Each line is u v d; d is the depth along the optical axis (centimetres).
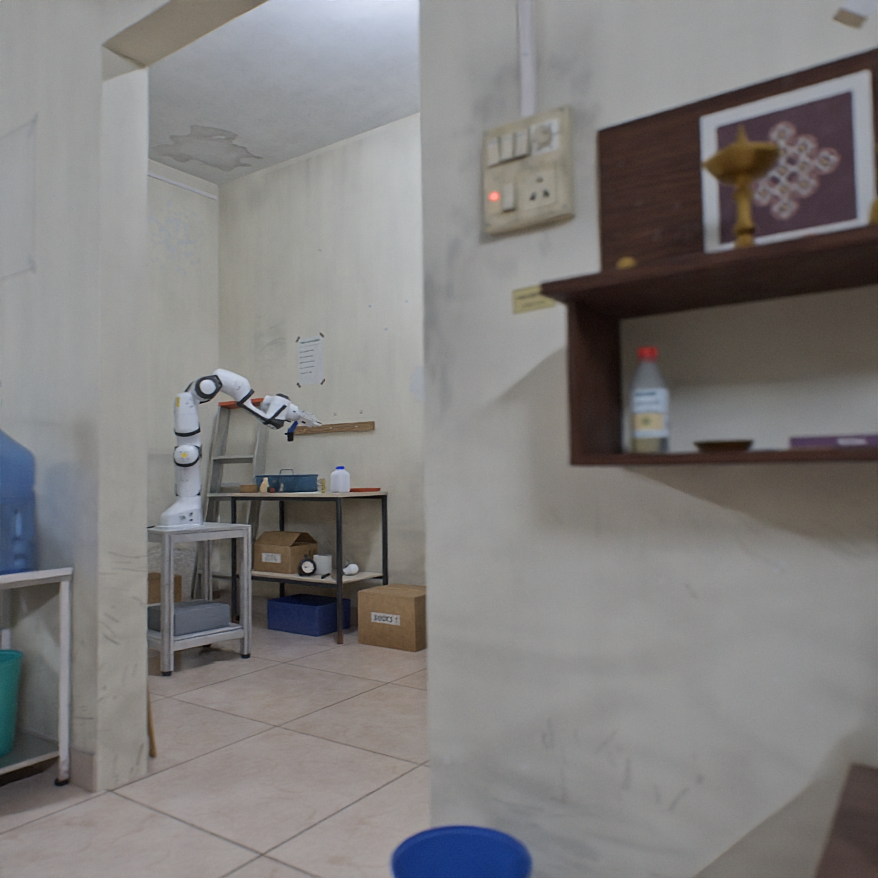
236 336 483.7
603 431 111.4
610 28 121.4
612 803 117.6
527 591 127.4
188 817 185.0
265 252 469.8
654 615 114.6
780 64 106.3
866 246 80.9
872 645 97.8
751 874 105.5
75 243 215.2
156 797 196.9
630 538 117.1
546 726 124.6
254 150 445.7
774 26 106.9
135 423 214.5
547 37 128.1
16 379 233.2
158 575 428.7
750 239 94.9
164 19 199.5
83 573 207.9
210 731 247.1
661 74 116.3
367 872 158.2
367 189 421.8
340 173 434.3
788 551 103.9
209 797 196.4
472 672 133.3
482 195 134.9
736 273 91.3
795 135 103.7
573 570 122.6
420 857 121.4
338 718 258.3
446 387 138.3
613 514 118.9
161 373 456.8
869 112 98.6
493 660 130.9
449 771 135.6
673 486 113.4
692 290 99.6
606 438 112.3
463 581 135.0
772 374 105.8
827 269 90.1
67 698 207.2
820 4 103.5
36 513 223.8
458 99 138.5
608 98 121.3
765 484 105.9
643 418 102.5
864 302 99.4
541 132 123.1
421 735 240.4
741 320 108.4
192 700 281.7
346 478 383.9
